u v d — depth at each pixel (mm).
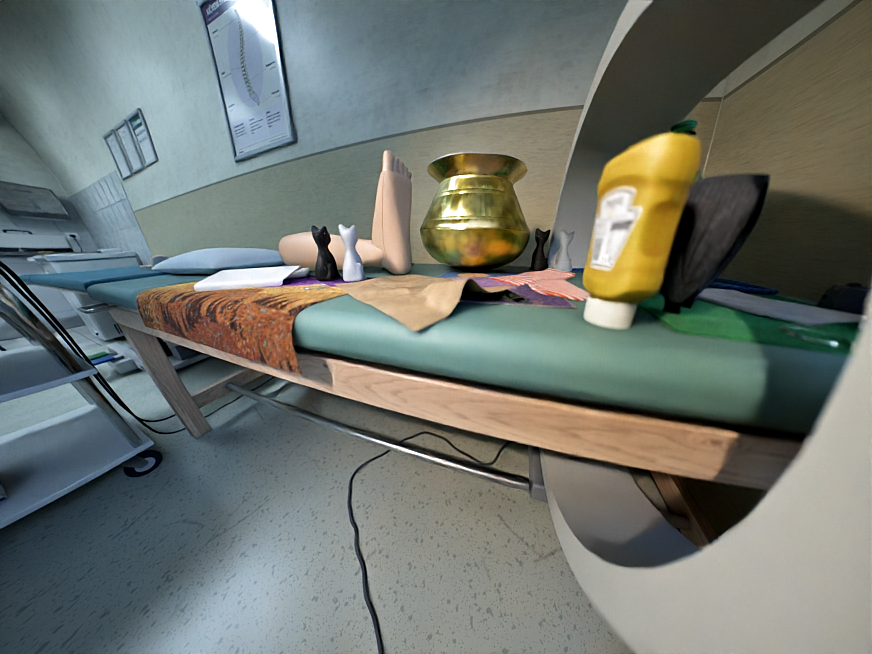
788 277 350
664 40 209
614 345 150
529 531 532
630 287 148
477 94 664
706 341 149
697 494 490
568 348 153
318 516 557
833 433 53
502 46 594
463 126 713
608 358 144
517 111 652
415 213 883
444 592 424
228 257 588
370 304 236
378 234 448
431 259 939
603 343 153
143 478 603
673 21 181
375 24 658
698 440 158
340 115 817
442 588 430
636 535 258
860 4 283
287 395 1043
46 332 425
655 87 289
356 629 366
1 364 505
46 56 1231
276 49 767
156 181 1359
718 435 151
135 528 480
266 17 735
